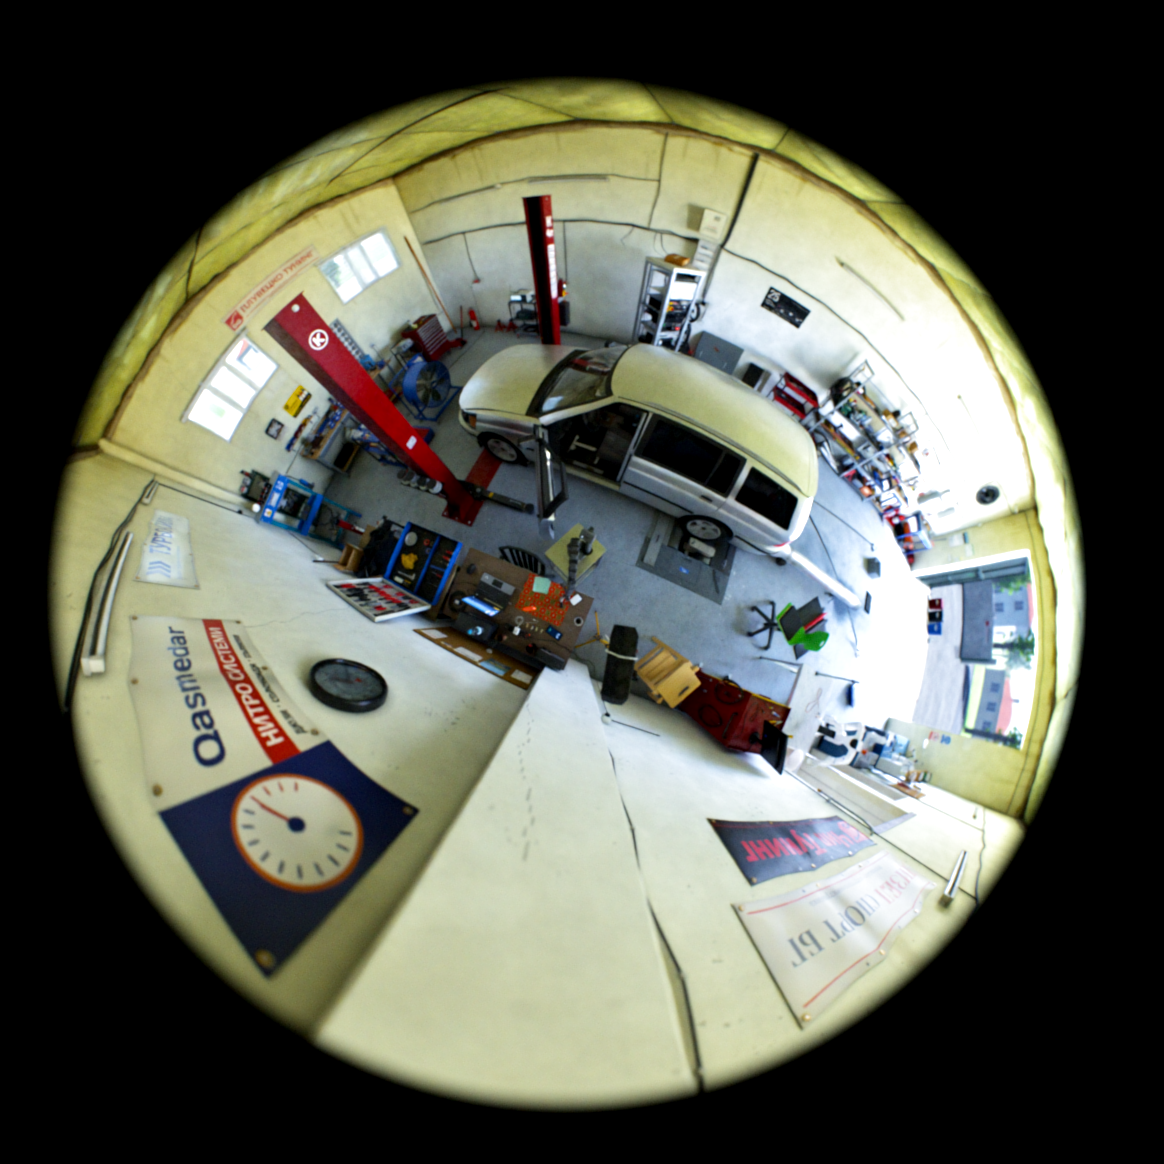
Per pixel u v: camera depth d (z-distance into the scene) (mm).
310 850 142
